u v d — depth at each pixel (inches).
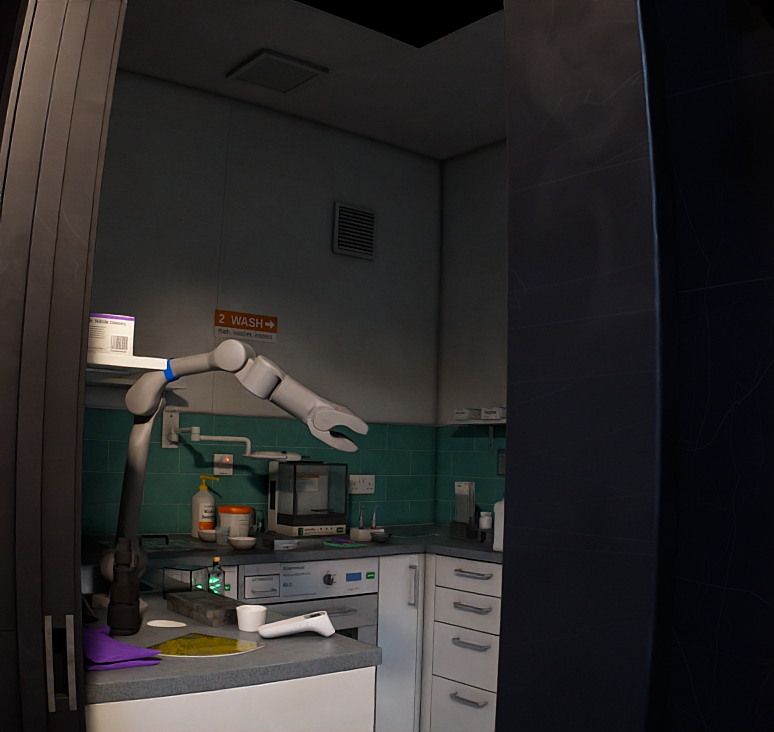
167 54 117.08
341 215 147.06
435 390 160.97
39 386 38.02
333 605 114.66
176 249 127.36
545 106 10.39
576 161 9.94
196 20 106.74
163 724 46.41
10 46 42.73
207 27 108.97
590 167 9.77
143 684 46.01
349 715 55.30
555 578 9.73
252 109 137.24
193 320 128.82
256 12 105.04
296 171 142.62
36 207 38.17
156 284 124.95
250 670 50.77
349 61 120.63
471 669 116.38
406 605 123.18
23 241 38.15
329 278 146.15
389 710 120.02
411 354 157.50
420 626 124.76
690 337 9.12
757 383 8.41
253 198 136.81
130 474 66.45
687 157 9.25
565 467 9.77
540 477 10.06
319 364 143.91
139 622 61.52
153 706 46.12
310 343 142.92
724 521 8.58
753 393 8.44
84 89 40.31
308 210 143.91
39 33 38.58
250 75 124.06
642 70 9.20
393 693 120.69
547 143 10.33
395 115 141.91
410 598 123.75
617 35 9.50
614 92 9.52
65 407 39.30
